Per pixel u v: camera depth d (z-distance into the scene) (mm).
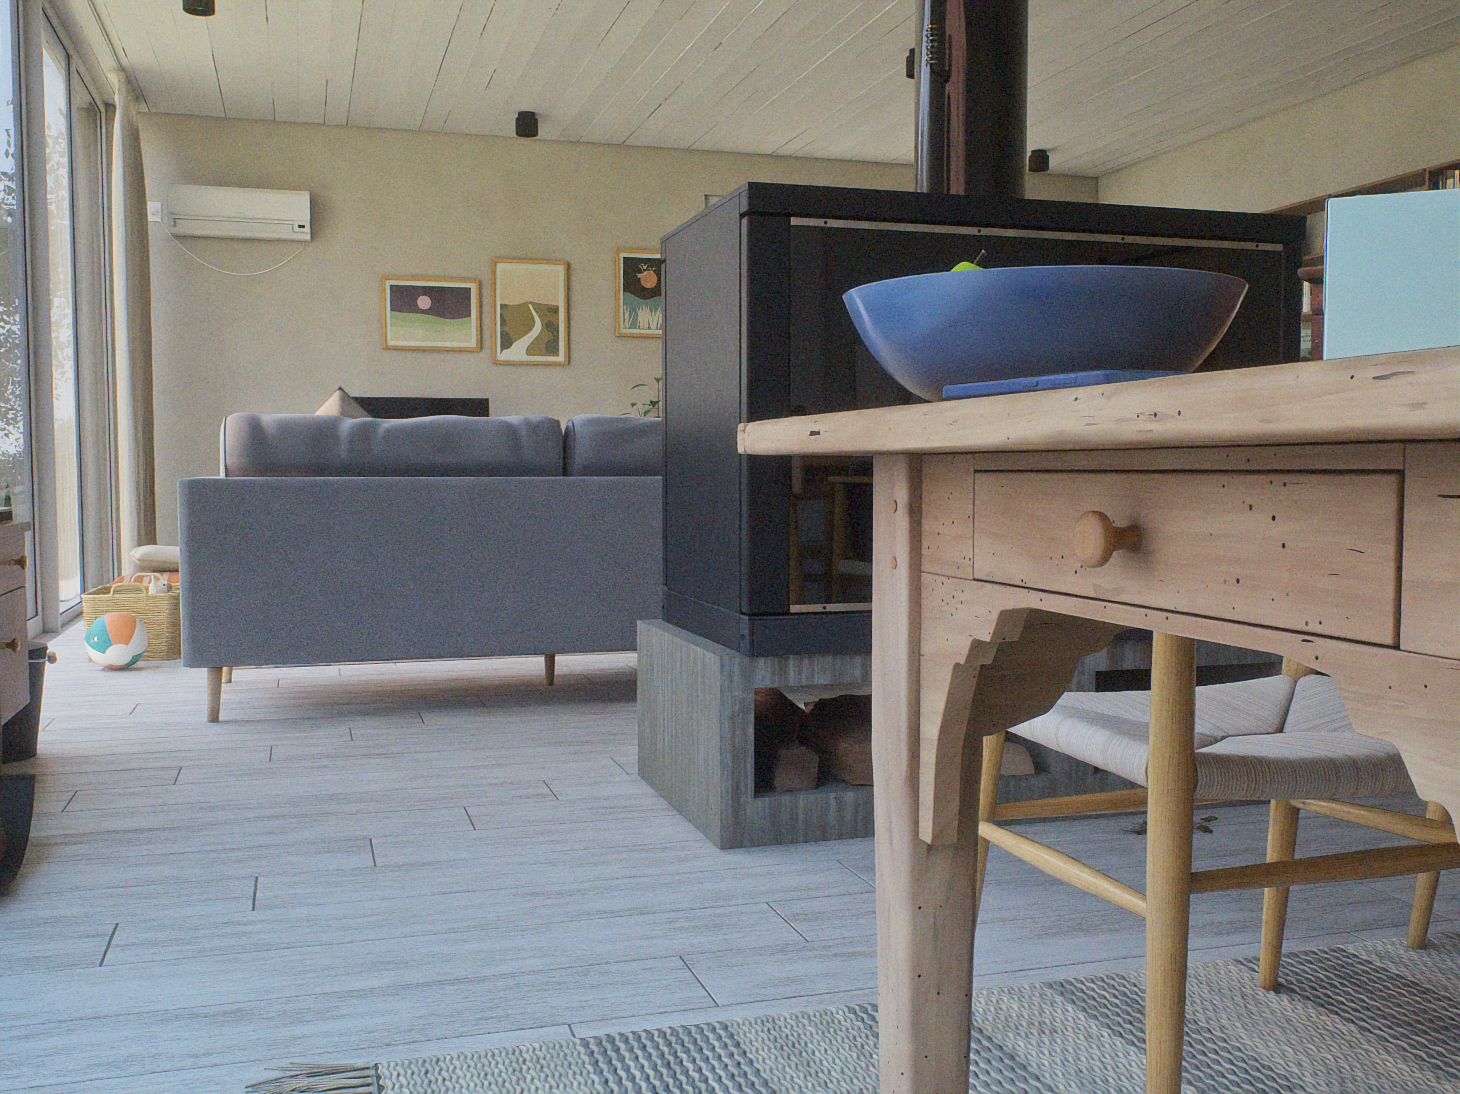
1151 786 1290
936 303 961
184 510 3885
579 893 2380
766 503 2622
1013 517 946
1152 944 1293
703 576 2906
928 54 2919
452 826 2828
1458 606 584
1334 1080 1630
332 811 2953
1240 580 718
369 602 4043
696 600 2966
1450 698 589
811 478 2653
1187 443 686
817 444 998
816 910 2288
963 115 2936
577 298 9312
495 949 2103
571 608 4217
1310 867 1337
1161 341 957
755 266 2589
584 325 9336
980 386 815
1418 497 604
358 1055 1722
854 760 2753
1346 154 7930
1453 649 587
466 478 4109
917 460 1087
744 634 2642
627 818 2894
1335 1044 1735
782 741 2801
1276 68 7578
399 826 2829
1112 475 830
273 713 4144
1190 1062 1688
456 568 4111
